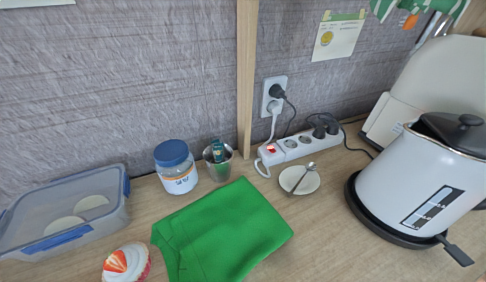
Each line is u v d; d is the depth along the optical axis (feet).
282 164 1.601
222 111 1.486
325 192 1.372
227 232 1.105
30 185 1.248
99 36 0.904
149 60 1.054
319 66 1.588
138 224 1.187
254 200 1.266
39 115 1.014
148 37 0.984
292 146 1.642
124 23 0.909
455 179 0.787
